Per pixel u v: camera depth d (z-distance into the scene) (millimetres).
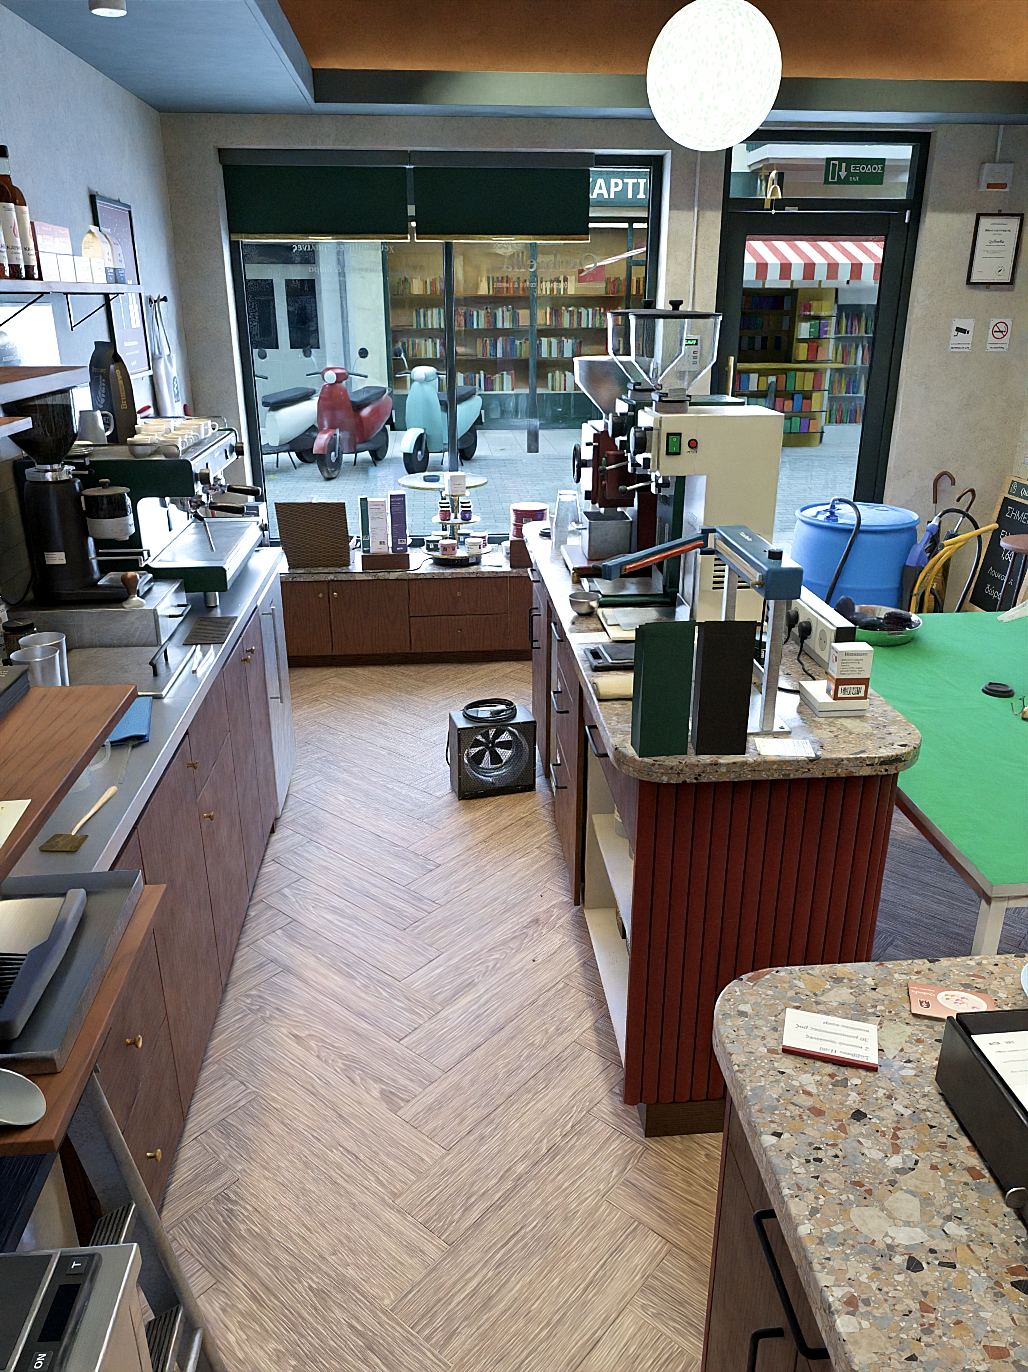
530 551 3536
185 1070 2194
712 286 4937
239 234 4789
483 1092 2393
